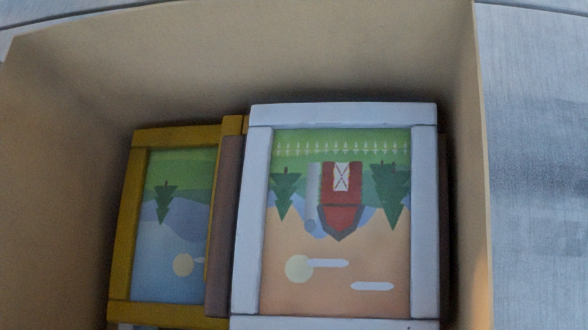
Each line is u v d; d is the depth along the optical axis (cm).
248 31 33.1
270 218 37.2
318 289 35.8
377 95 42.9
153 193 43.5
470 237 30.7
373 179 37.9
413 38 34.4
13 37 29.4
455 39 34.3
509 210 50.3
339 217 37.1
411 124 38.4
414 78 39.9
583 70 54.6
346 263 36.2
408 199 37.4
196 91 41.3
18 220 32.6
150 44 33.6
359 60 37.3
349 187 37.7
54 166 37.4
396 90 42.0
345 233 36.8
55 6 59.5
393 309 35.4
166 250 42.1
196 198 43.4
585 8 57.2
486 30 56.0
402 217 37.1
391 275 36.0
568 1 57.5
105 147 46.1
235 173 39.2
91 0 59.3
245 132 42.2
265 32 33.4
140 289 41.2
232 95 42.4
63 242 39.2
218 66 37.5
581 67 54.8
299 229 36.9
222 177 39.1
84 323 42.4
